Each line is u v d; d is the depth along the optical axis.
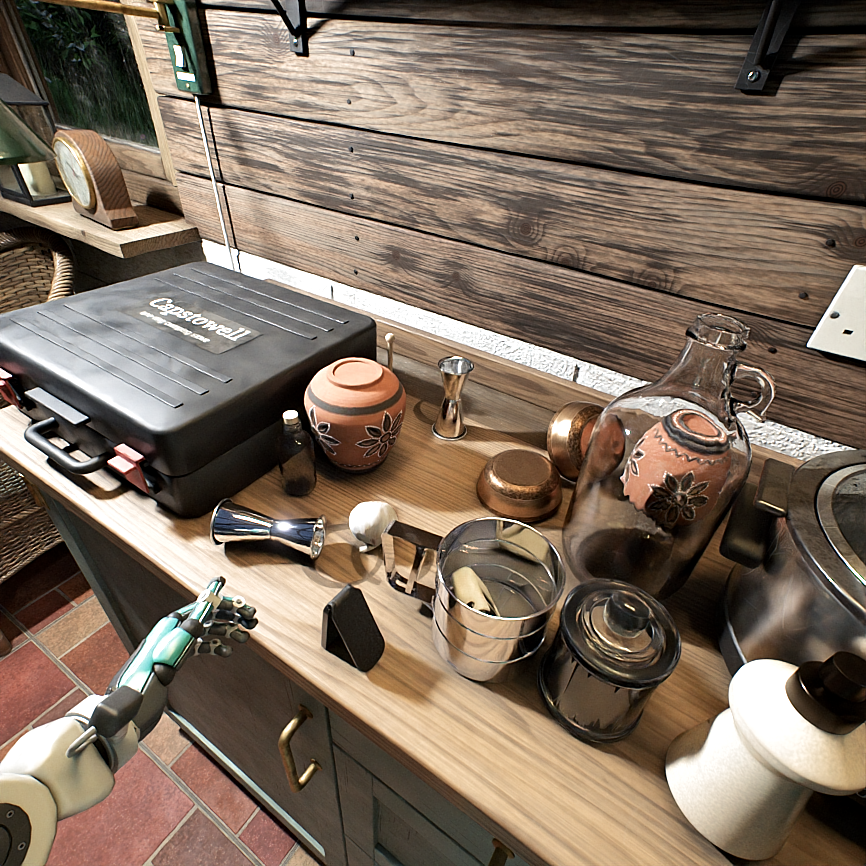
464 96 0.615
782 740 0.274
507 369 0.751
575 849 0.335
